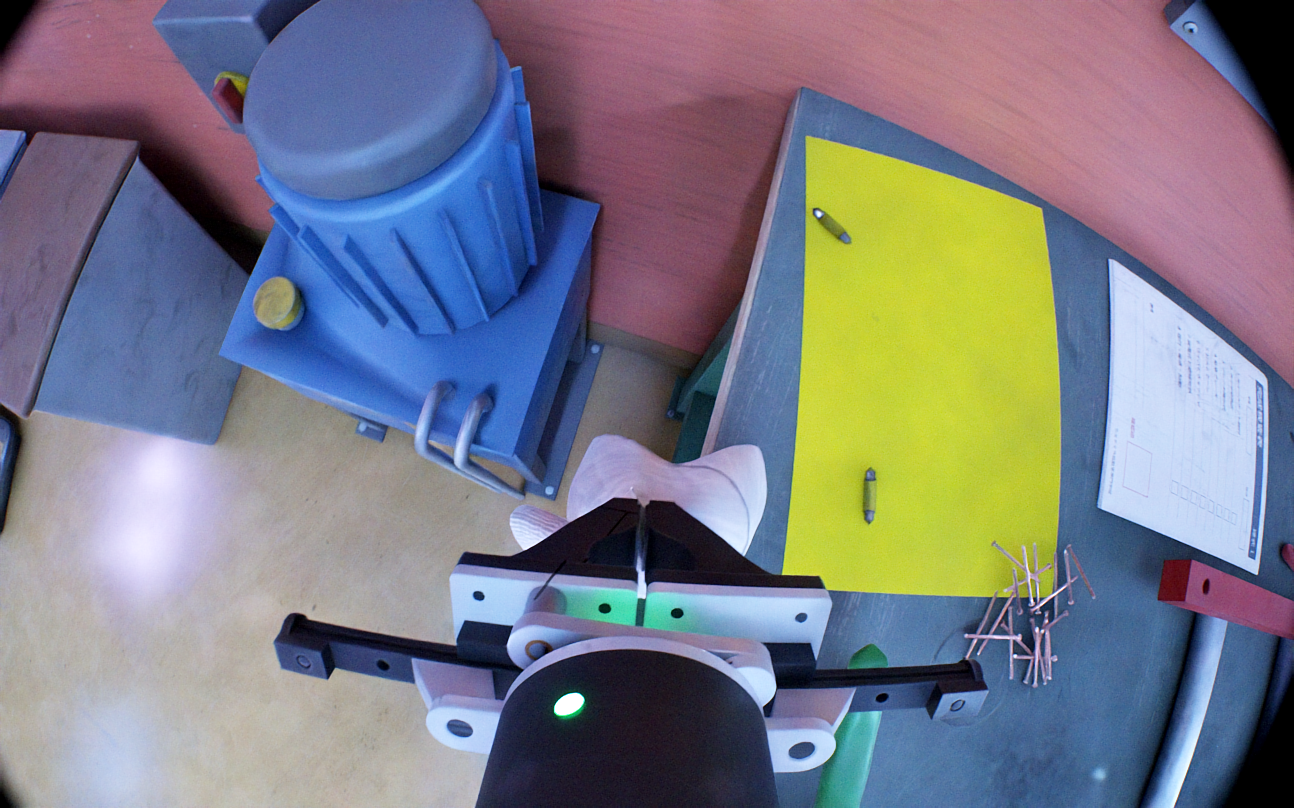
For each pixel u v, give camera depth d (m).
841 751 0.268
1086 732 0.341
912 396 0.374
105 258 0.649
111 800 0.951
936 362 0.379
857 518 0.359
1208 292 0.387
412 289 0.448
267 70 0.300
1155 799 0.309
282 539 1.101
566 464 1.157
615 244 0.780
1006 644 0.351
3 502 1.029
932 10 0.294
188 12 0.314
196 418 1.021
